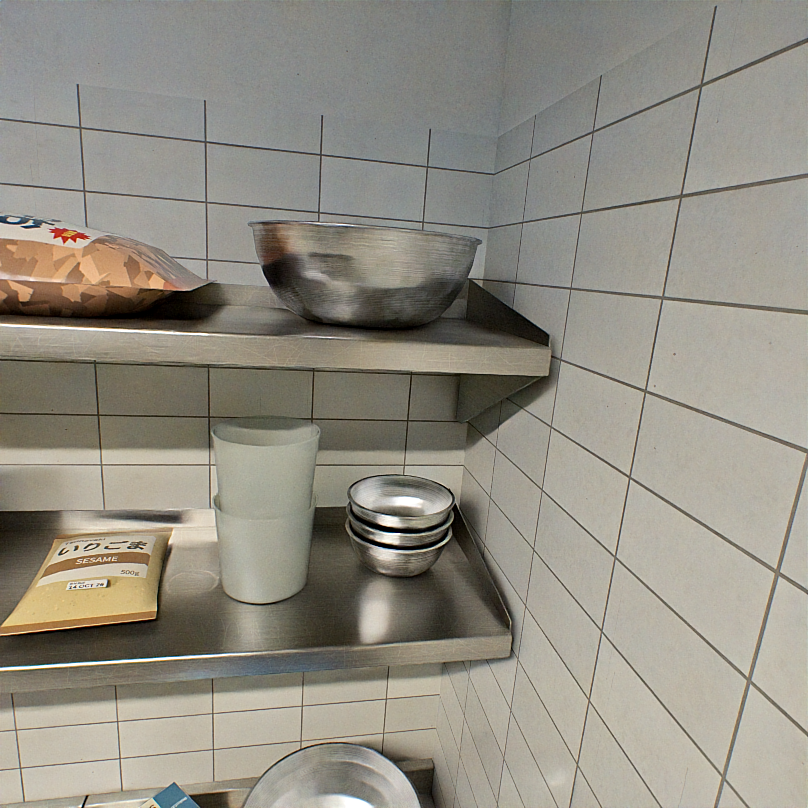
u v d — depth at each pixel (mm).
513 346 559
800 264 315
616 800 476
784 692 319
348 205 777
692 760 389
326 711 983
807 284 311
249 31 703
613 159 503
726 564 363
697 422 392
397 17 730
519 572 684
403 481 830
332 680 969
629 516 467
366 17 723
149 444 808
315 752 909
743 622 349
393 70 745
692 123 404
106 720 907
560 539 584
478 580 759
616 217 496
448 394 876
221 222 752
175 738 939
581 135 560
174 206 737
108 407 785
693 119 403
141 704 911
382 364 536
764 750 331
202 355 503
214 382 804
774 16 336
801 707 308
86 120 694
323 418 848
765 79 342
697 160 398
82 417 781
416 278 556
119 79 690
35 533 796
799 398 314
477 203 810
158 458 816
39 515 801
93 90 687
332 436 858
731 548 359
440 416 883
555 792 582
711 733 372
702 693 381
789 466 319
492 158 798
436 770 1029
